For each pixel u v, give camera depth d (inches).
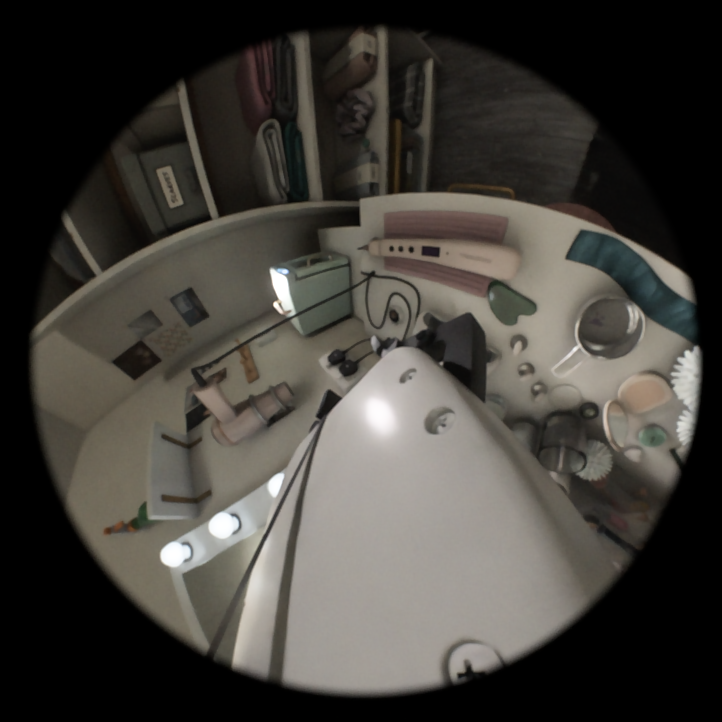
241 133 9.48
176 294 17.39
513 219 5.35
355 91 7.44
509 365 9.89
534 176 10.97
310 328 22.75
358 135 13.85
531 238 5.21
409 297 14.46
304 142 10.28
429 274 11.41
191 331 22.14
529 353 8.28
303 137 9.83
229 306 25.62
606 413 3.86
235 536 6.55
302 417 15.60
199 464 11.04
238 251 21.46
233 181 13.93
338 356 18.59
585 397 5.73
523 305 7.24
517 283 7.07
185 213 8.12
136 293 12.21
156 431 8.77
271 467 11.95
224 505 8.96
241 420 11.31
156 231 6.98
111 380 12.26
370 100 8.71
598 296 3.66
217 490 9.73
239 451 12.65
